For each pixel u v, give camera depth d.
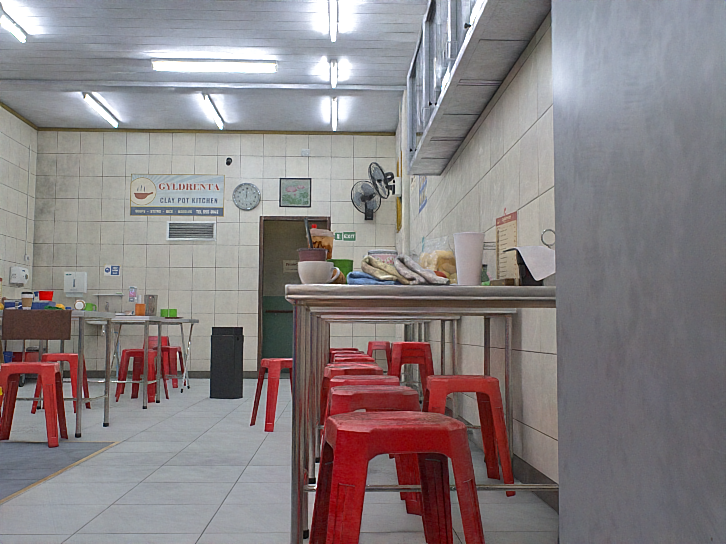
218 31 6.849
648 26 0.396
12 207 9.383
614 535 0.439
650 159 0.393
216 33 6.895
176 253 10.093
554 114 0.567
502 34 3.042
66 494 2.939
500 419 3.008
